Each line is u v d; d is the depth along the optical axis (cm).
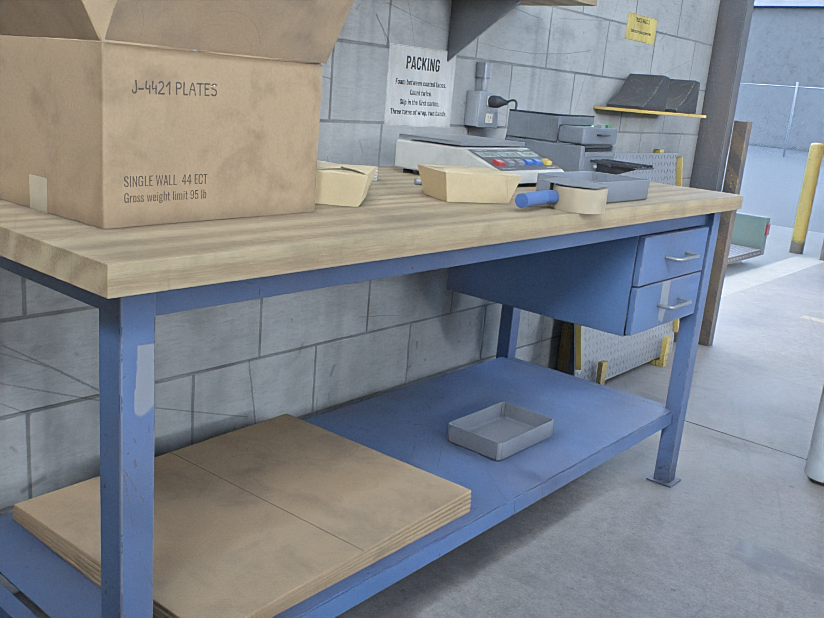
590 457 219.8
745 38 388.3
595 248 220.5
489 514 185.9
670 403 258.6
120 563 110.2
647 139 364.5
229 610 137.2
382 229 133.0
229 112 125.9
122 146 113.3
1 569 149.6
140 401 106.7
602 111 329.3
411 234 133.8
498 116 277.8
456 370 292.6
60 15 110.2
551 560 214.2
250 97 128.4
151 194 118.5
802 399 355.4
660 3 345.6
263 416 227.1
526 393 261.9
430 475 191.5
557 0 249.1
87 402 185.4
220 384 213.1
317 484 182.5
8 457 174.3
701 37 382.7
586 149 244.5
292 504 173.0
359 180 152.0
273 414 229.8
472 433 214.8
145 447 108.9
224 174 127.7
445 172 169.6
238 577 146.4
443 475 201.2
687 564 217.9
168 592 140.5
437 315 276.9
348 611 186.3
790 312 514.9
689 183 409.6
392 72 234.7
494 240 152.0
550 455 217.8
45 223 114.4
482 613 189.8
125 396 104.8
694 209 219.2
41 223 114.1
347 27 218.6
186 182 122.6
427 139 216.8
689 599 202.3
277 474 185.5
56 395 179.4
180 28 113.9
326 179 152.2
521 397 258.0
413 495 181.4
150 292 99.5
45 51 116.2
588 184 177.7
